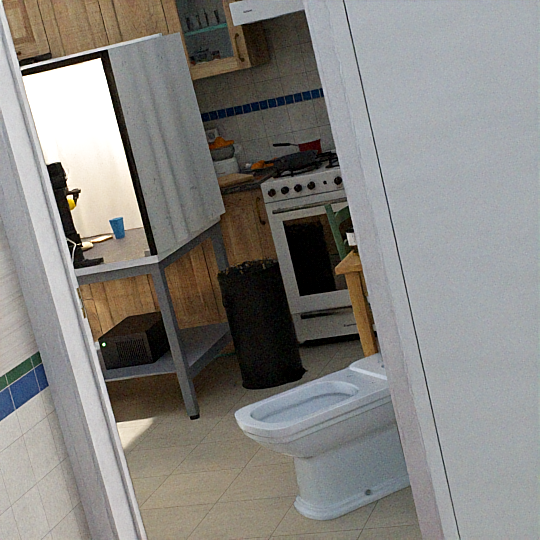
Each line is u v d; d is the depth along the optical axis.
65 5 6.694
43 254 3.437
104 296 6.800
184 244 5.900
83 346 3.566
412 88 1.607
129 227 6.572
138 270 5.647
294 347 6.028
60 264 3.514
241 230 6.451
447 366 1.692
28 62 7.191
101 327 6.857
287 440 4.146
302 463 4.344
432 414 1.719
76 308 3.556
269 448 4.245
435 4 1.570
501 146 1.592
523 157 1.587
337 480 4.323
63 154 6.568
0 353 3.314
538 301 1.630
